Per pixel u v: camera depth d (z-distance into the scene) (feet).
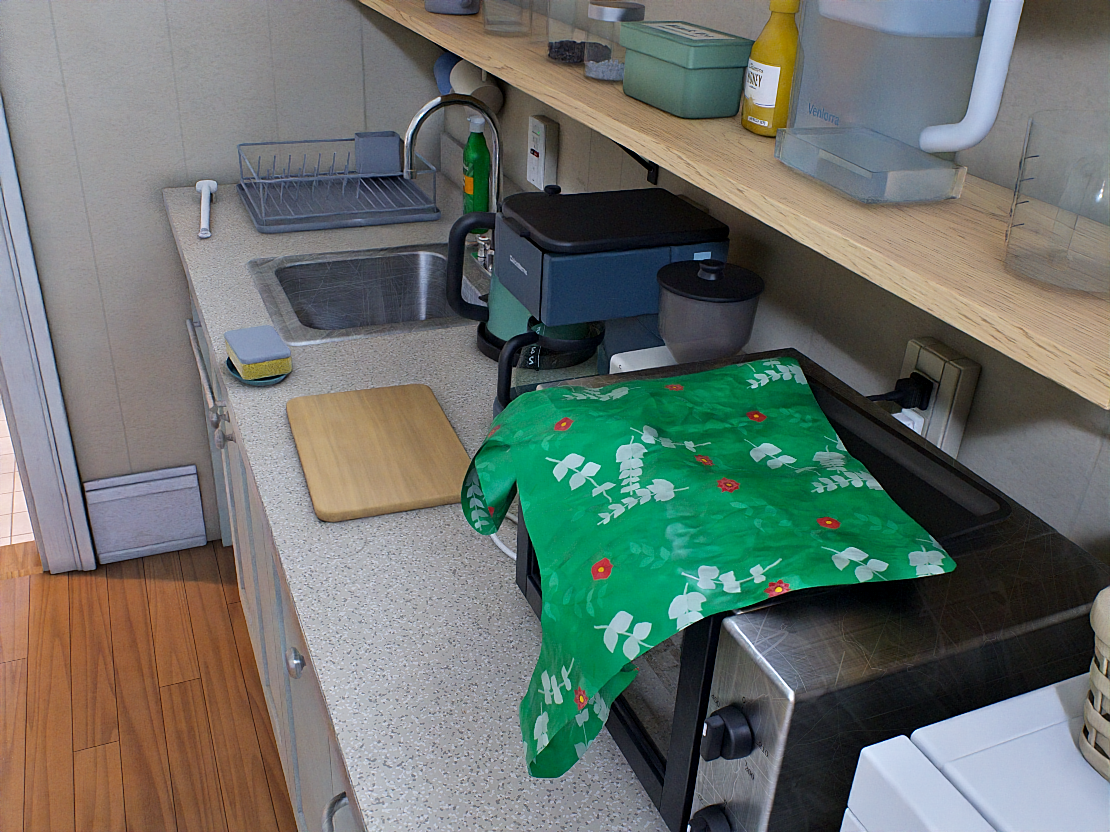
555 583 2.339
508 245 3.907
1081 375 1.910
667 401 2.759
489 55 4.479
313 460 3.913
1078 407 2.850
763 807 2.046
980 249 2.441
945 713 2.137
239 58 6.899
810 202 2.718
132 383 7.627
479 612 3.253
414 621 3.198
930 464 2.598
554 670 2.344
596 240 3.607
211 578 8.064
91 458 7.766
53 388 7.300
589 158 5.473
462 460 3.970
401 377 4.680
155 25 6.610
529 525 2.473
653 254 3.722
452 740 2.776
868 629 2.077
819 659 1.990
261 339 4.623
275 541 3.530
